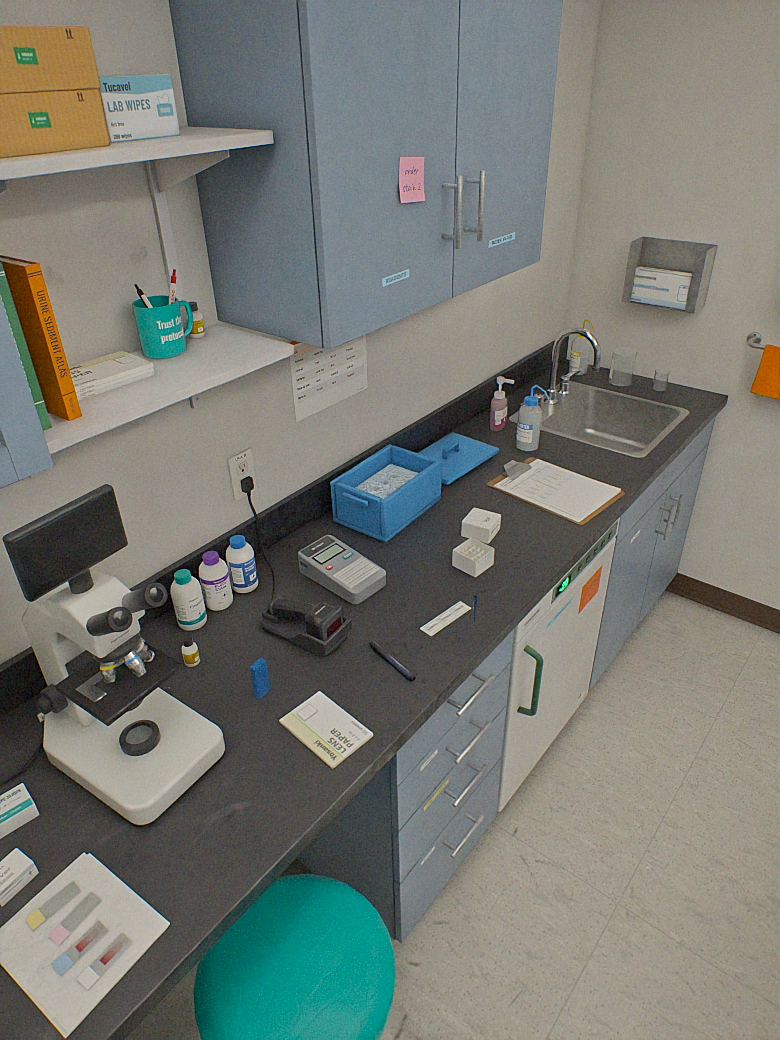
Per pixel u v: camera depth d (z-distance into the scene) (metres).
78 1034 0.915
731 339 2.456
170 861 1.110
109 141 1.006
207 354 1.321
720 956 1.820
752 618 2.862
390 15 1.169
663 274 2.422
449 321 2.173
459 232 1.443
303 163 1.167
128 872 1.097
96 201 1.213
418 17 1.220
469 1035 1.688
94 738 1.248
